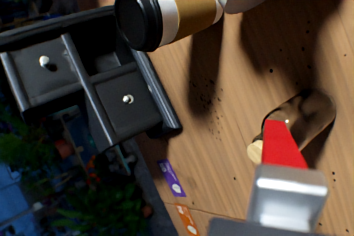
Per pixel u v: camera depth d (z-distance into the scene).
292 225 0.082
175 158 0.515
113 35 0.479
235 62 0.310
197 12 0.259
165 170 0.568
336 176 0.258
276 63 0.268
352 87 0.215
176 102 0.439
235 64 0.312
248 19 0.273
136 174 3.563
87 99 0.412
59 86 0.391
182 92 0.415
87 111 0.439
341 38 0.207
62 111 3.327
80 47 0.454
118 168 3.150
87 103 0.420
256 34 0.272
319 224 0.297
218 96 0.356
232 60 0.313
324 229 0.294
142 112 0.442
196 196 0.508
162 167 0.574
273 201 0.085
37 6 3.711
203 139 0.420
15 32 0.356
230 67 0.319
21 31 0.361
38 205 4.925
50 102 0.385
